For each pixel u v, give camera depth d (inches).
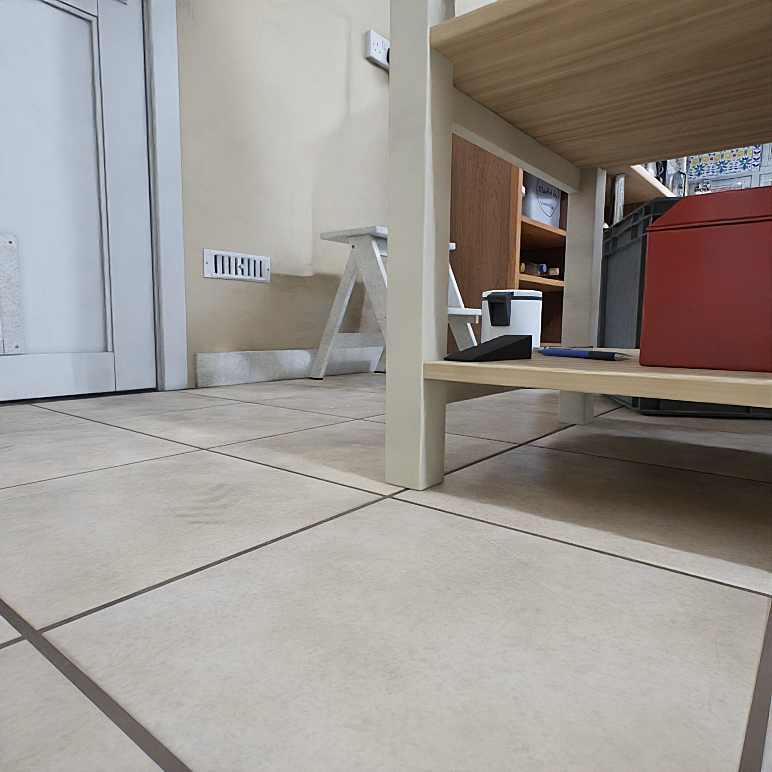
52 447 30.77
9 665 11.34
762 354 18.98
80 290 49.96
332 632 12.61
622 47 21.40
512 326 60.32
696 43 21.09
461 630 12.75
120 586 14.72
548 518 20.22
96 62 49.33
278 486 23.82
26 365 46.64
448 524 19.49
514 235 73.82
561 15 19.23
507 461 28.59
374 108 78.26
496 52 21.84
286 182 66.79
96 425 37.37
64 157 48.15
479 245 77.43
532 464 28.04
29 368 46.83
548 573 15.73
